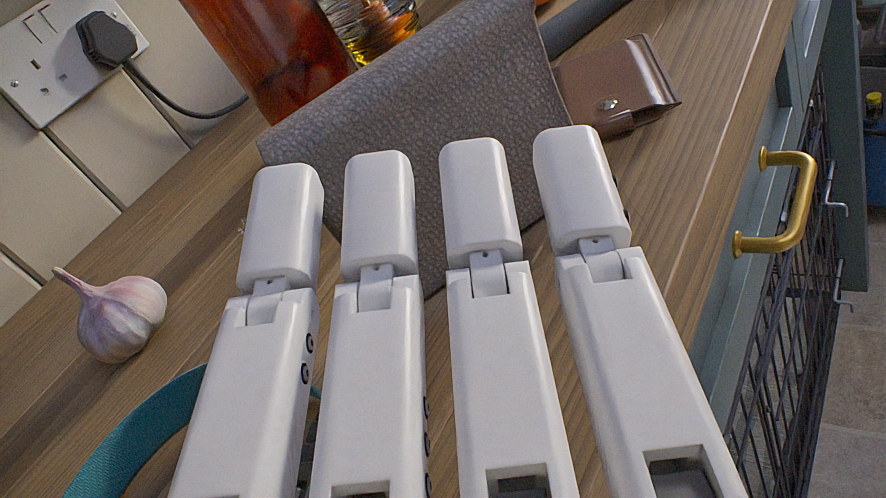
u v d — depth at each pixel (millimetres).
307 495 187
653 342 87
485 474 76
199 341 352
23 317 522
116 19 575
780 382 1078
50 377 409
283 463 85
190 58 666
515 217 113
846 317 1138
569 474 75
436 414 231
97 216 598
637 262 100
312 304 110
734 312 384
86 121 586
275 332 98
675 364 84
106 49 569
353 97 230
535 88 254
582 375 93
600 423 82
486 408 82
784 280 696
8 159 537
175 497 78
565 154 118
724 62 316
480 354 89
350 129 232
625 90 320
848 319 1133
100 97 595
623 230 107
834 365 1082
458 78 239
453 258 110
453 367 90
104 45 567
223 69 697
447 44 232
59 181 570
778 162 408
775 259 681
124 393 348
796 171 757
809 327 1146
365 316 98
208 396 90
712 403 350
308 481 191
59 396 383
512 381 85
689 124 291
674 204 256
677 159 276
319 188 128
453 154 122
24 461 344
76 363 406
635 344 87
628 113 300
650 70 330
